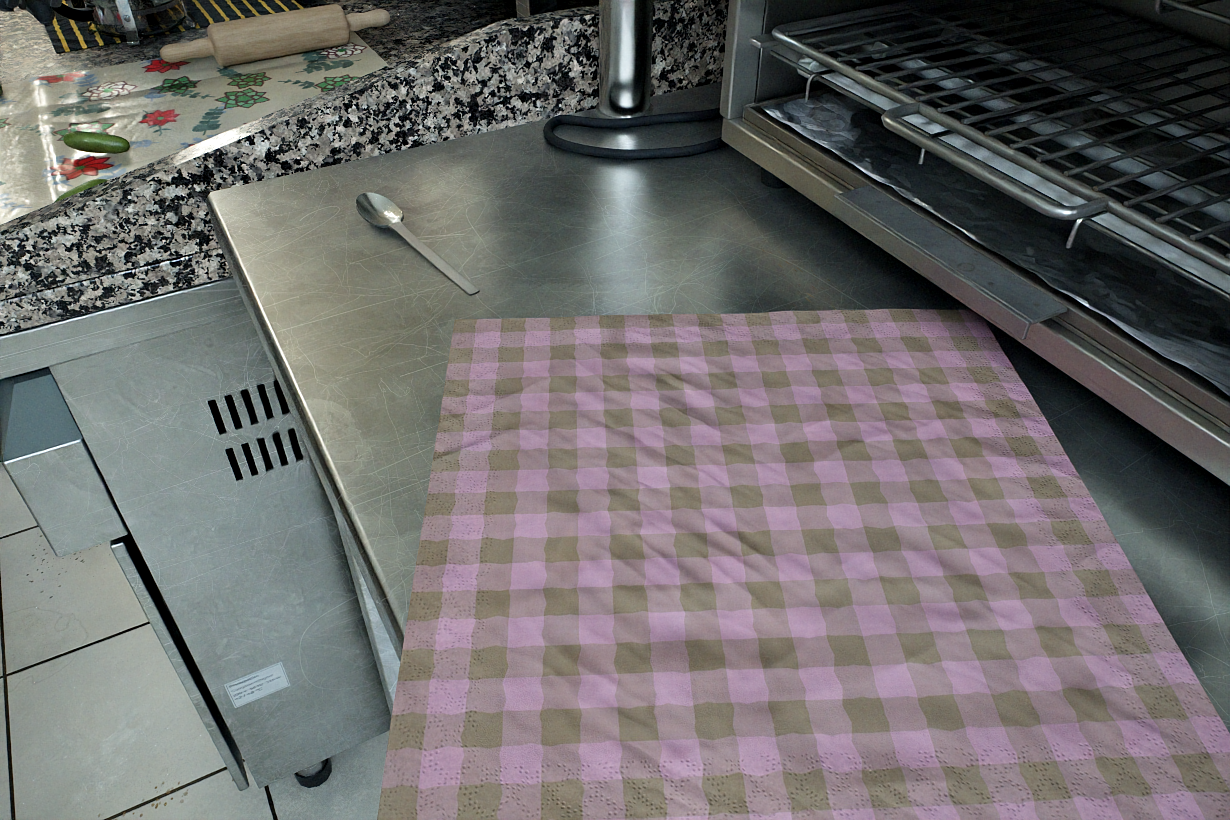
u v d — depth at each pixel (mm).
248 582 899
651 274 543
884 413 446
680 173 642
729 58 589
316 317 508
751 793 301
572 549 380
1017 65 616
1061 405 454
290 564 912
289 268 547
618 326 499
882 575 370
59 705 1303
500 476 412
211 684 956
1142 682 333
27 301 636
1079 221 427
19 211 719
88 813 1184
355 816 1185
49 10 793
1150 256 407
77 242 630
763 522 392
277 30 943
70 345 673
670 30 759
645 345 486
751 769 307
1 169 773
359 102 669
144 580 842
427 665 337
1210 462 384
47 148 798
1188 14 571
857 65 571
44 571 1487
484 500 401
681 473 414
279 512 867
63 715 1291
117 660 1360
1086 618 354
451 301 521
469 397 455
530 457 421
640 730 318
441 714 322
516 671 336
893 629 350
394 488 409
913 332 496
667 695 328
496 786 302
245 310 725
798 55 610
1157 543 386
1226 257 371
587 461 419
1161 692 330
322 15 961
